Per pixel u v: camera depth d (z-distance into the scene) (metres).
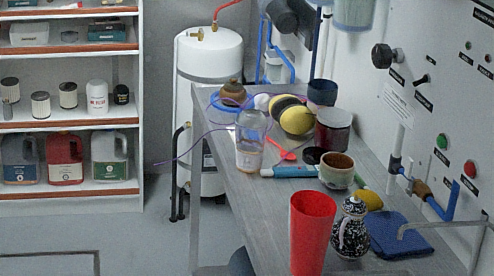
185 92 2.617
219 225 2.690
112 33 2.582
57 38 2.642
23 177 2.816
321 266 1.171
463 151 0.988
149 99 2.911
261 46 2.609
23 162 2.787
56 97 2.868
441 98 1.045
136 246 2.581
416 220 1.336
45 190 2.799
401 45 1.172
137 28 2.535
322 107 1.671
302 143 1.634
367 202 1.342
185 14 2.762
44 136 2.971
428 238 1.283
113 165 2.802
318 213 1.192
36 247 2.592
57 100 2.840
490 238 1.130
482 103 0.936
